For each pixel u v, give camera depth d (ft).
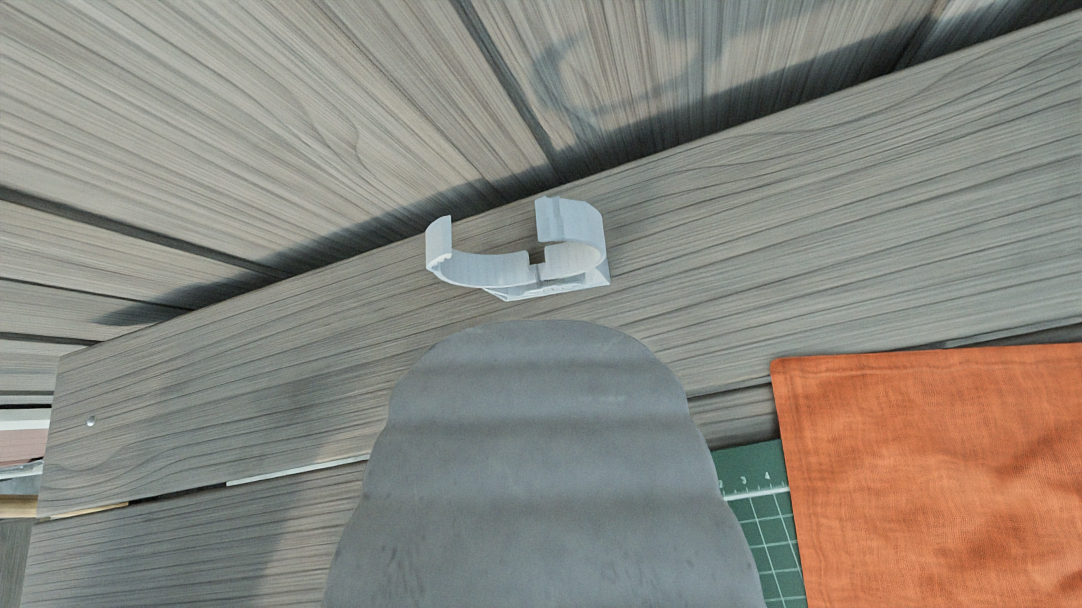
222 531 0.935
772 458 0.636
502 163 0.888
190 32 0.542
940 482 0.567
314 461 0.902
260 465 0.943
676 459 0.370
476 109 0.728
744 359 0.687
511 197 1.024
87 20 0.506
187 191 0.827
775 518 0.618
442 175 0.929
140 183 0.782
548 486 0.353
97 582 1.016
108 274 1.067
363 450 0.870
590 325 0.530
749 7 0.661
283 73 0.621
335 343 0.954
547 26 0.627
